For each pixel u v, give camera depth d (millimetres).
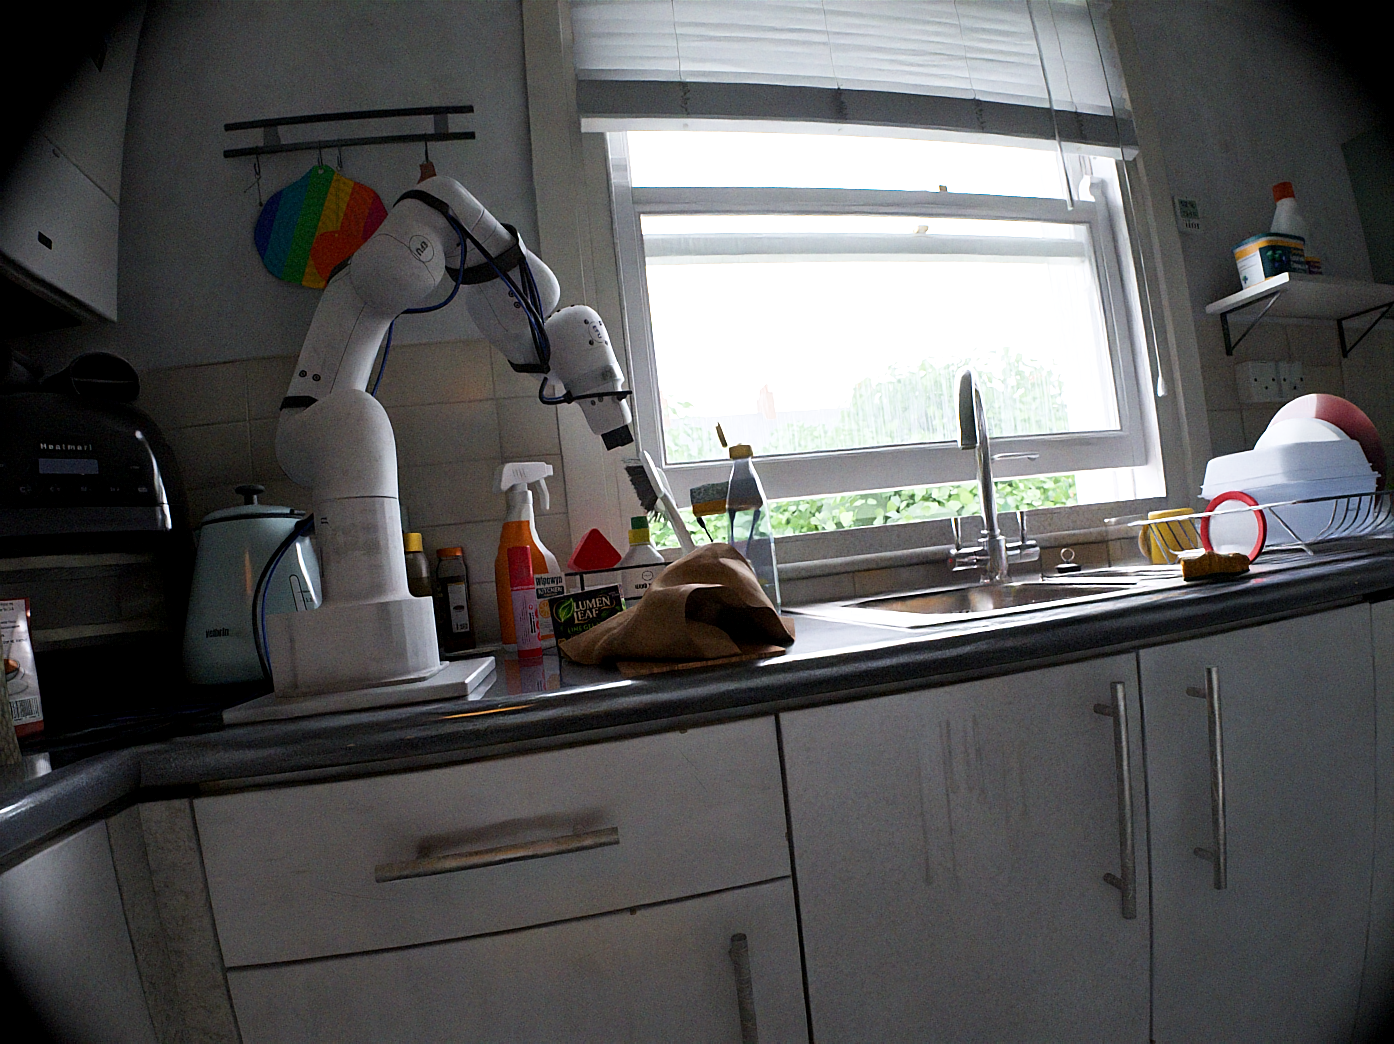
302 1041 546
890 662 639
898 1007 657
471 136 1145
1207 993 739
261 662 675
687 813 618
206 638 735
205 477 1074
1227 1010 746
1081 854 702
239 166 1094
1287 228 1427
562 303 1186
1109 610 696
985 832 678
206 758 520
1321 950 782
